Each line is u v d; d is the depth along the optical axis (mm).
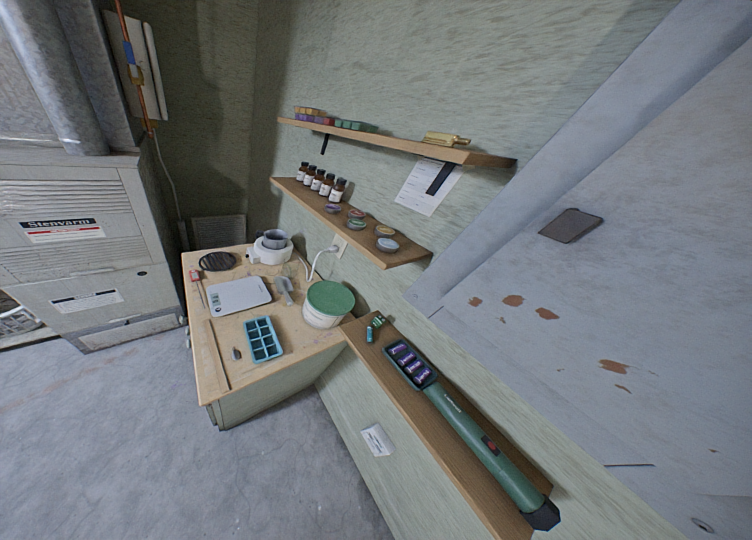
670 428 187
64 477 766
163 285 1026
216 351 553
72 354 1113
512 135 329
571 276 222
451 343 465
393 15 458
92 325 1002
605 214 198
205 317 641
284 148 1007
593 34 255
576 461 326
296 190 714
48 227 655
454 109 390
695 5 162
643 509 279
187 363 1157
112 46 651
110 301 952
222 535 710
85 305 908
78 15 546
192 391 1049
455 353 461
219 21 982
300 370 738
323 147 738
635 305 192
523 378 289
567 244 221
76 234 703
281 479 839
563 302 230
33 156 578
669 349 181
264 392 724
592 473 314
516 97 319
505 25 316
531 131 311
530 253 246
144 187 712
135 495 755
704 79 153
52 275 761
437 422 407
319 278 878
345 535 746
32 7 453
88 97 601
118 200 688
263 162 1277
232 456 874
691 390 176
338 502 809
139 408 963
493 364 318
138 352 1169
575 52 268
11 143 637
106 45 613
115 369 1082
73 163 579
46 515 695
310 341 623
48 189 592
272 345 585
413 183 479
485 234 300
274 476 843
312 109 596
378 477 781
